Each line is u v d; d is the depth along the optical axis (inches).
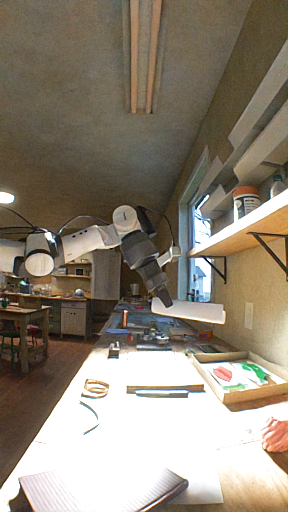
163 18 18.95
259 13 19.41
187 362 29.71
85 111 58.54
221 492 7.47
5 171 93.59
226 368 26.64
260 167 26.61
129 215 23.50
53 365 110.96
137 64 27.74
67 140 73.57
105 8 25.63
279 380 21.42
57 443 12.02
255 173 28.47
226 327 44.45
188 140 71.82
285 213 17.48
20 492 6.80
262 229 23.52
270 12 16.84
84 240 24.12
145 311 99.84
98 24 29.53
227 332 43.64
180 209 100.87
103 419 16.01
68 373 102.49
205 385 23.12
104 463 9.76
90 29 30.68
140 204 139.75
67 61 39.18
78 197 131.04
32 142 72.94
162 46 23.82
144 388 22.16
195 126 63.64
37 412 62.74
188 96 50.74
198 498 7.31
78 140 73.93
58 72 42.38
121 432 14.29
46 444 11.67
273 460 9.11
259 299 32.28
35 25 27.49
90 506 6.33
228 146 43.93
